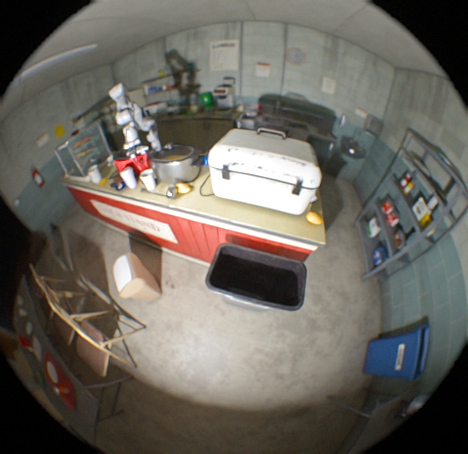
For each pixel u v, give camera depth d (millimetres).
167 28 781
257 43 1149
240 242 941
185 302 1295
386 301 1033
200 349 1029
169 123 2209
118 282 885
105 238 1695
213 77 1820
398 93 636
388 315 898
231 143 619
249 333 1130
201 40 1196
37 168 1010
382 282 1232
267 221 734
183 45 1278
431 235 567
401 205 1113
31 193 1000
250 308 1167
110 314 1004
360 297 1222
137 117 776
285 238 716
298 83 1556
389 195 1375
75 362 574
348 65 907
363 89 1099
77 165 854
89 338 449
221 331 1142
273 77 1608
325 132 1796
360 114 1471
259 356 991
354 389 538
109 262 1485
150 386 716
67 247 1544
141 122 860
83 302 1111
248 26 887
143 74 1770
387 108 1051
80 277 1298
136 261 1014
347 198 2231
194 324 1172
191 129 2248
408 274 816
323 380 737
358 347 870
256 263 877
